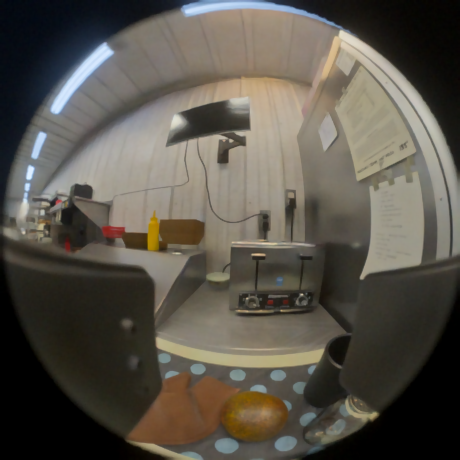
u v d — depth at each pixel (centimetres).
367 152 21.0
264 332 32.2
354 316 25.3
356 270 29.2
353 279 29.9
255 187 80.6
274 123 77.6
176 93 89.0
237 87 82.0
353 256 31.4
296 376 14.8
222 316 40.9
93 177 98.4
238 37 33.7
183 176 85.6
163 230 63.2
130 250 58.4
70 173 111.4
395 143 10.9
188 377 14.4
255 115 80.2
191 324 34.8
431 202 5.7
